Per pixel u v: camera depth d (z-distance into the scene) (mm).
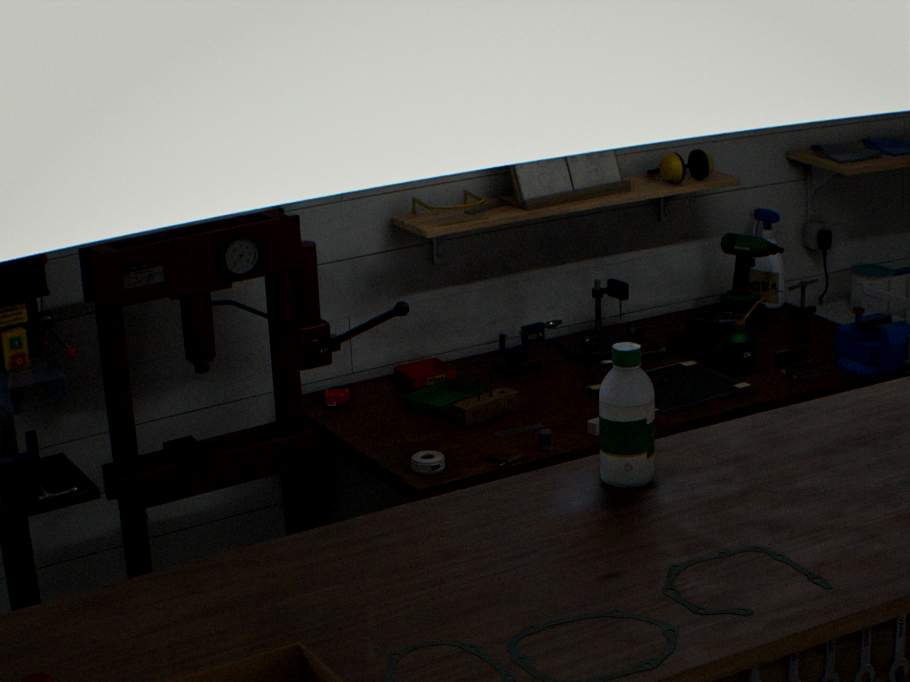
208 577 1745
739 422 2071
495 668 1565
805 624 1620
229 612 1676
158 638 1634
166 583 1737
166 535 4281
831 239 4925
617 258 4655
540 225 4492
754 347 4536
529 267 4525
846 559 1738
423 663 1577
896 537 1780
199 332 3818
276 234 3806
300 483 4098
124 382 3768
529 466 3899
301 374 4305
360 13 69
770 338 4599
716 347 4341
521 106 77
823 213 4960
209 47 66
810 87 87
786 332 4641
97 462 4109
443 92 74
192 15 65
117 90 66
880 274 4917
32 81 63
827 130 4851
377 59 71
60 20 63
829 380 4307
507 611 1661
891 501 1860
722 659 1568
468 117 76
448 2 71
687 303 4833
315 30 68
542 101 78
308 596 1701
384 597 1694
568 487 1913
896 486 1895
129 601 1704
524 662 1572
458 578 1725
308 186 78
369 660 1585
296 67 69
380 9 69
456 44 73
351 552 1785
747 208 4813
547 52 76
